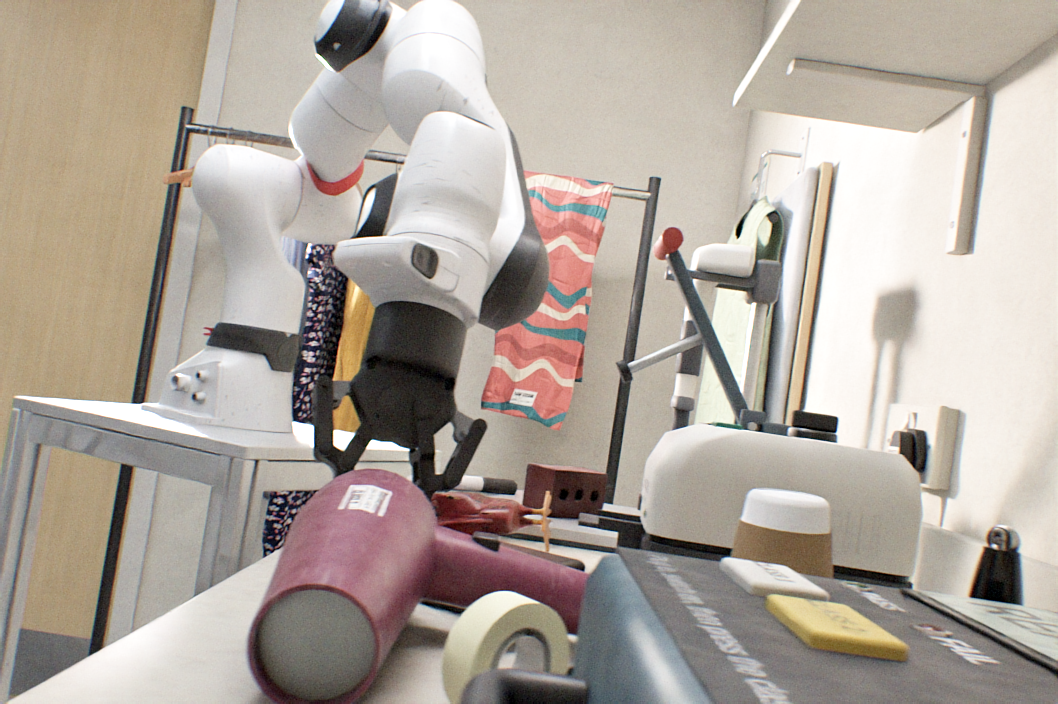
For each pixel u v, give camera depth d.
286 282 1.346
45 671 2.614
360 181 2.594
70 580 2.626
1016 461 0.853
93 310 2.660
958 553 0.891
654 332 2.568
